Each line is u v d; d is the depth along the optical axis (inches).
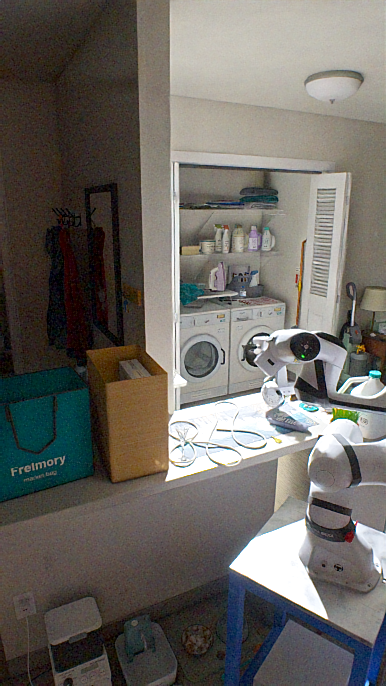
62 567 61.63
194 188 163.16
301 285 159.93
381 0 57.07
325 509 42.73
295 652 54.19
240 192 165.66
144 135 54.53
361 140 140.65
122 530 64.56
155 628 68.51
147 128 54.45
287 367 177.62
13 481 47.26
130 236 62.65
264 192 161.49
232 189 170.27
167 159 56.69
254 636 69.25
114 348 58.96
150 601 71.18
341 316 158.24
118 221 66.69
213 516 72.13
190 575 73.63
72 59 80.54
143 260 59.06
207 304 157.28
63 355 116.07
